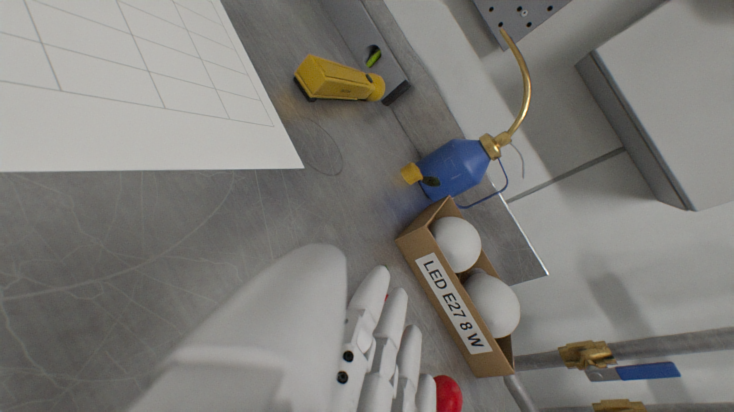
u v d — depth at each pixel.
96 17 0.115
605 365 0.340
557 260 0.410
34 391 0.061
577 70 0.340
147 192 0.099
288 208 0.151
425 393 0.116
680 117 0.264
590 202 0.372
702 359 0.360
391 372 0.098
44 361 0.064
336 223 0.179
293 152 0.178
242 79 0.173
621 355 0.335
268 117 0.175
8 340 0.062
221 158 0.131
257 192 0.139
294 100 0.213
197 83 0.141
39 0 0.101
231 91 0.159
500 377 0.271
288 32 0.267
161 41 0.136
